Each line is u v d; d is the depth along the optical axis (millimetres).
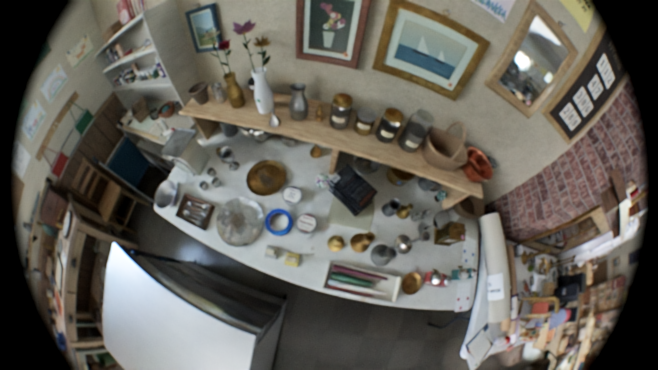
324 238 731
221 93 666
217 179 796
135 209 1294
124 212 1232
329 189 812
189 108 719
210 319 415
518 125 495
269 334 640
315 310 1169
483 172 657
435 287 652
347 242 731
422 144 683
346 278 632
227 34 544
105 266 719
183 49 567
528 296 557
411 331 1101
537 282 601
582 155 261
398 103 696
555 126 349
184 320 387
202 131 841
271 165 864
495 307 512
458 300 616
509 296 500
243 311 611
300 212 774
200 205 719
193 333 371
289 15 461
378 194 847
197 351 337
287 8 435
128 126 865
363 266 689
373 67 565
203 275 925
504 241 648
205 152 809
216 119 697
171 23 401
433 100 618
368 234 620
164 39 423
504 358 637
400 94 654
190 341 351
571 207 336
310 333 1074
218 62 689
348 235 745
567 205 353
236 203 757
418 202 846
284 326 1081
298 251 696
